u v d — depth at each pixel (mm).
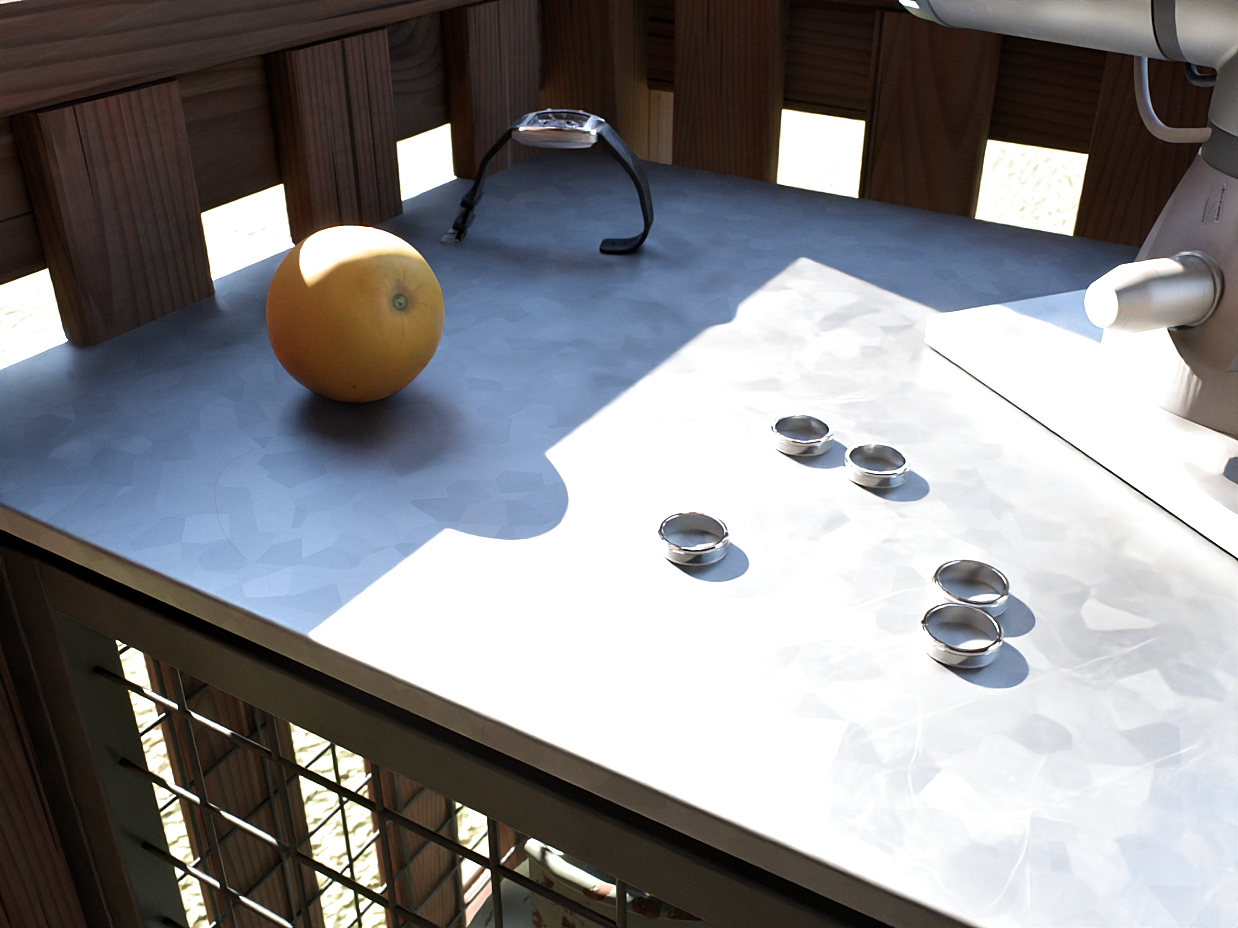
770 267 594
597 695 321
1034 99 670
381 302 424
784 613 353
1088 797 292
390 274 427
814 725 312
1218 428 424
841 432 449
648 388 478
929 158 692
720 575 369
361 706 387
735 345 515
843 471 424
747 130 742
